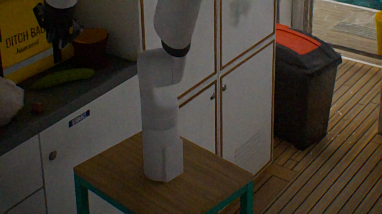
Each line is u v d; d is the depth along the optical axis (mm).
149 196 1678
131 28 2184
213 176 1746
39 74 2154
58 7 1592
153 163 1718
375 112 3715
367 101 3823
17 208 1890
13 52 2055
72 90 2054
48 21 1672
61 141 1978
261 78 2926
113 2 2194
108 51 2280
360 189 3111
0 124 1858
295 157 3340
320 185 3139
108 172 1771
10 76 2066
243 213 1786
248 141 2939
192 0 1431
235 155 2869
